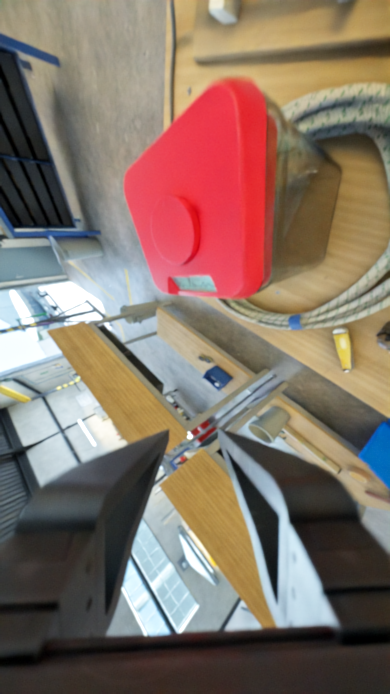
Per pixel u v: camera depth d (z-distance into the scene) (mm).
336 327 294
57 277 5182
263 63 200
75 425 8132
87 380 1179
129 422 1037
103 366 1273
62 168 2095
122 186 1552
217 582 5369
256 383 1745
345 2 147
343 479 1318
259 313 359
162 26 804
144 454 77
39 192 1822
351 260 237
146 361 4250
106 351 1370
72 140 1686
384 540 1685
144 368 1424
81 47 1124
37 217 1953
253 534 68
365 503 1293
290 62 187
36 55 1241
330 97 162
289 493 50
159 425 1052
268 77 202
